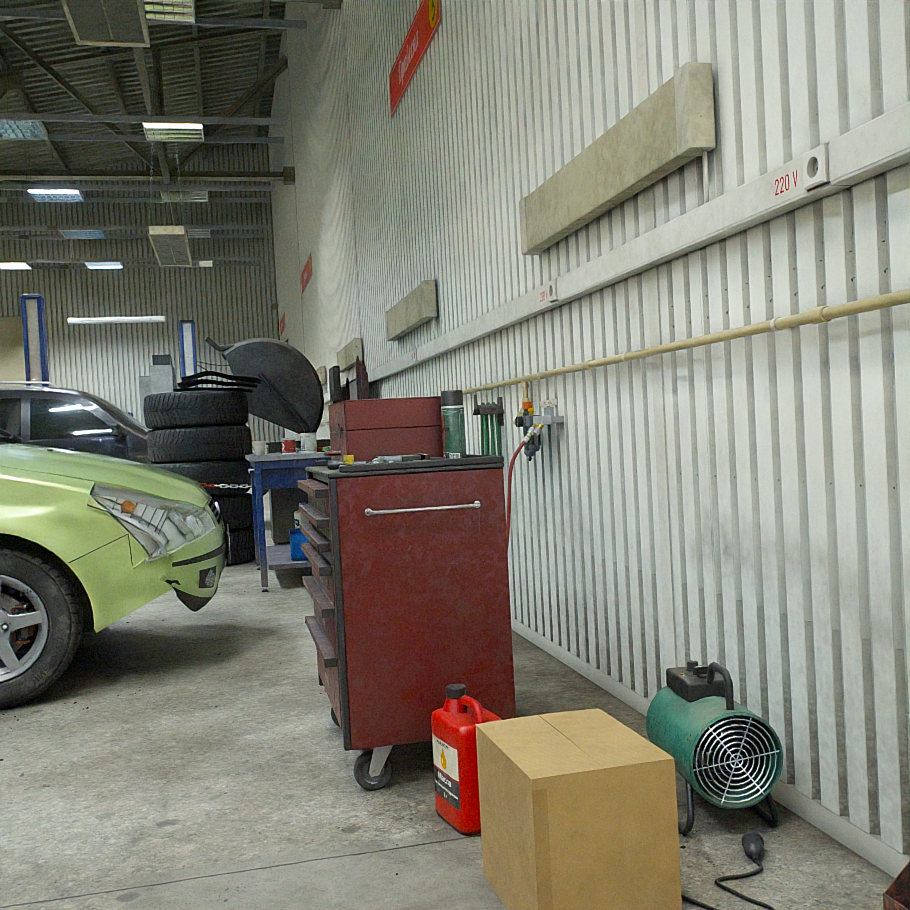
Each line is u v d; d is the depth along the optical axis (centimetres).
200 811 244.7
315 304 1256.7
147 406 730.9
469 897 192.1
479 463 251.7
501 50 411.0
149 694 363.6
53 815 247.4
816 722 216.7
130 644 458.4
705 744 215.6
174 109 1748.5
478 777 201.1
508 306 404.7
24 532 346.3
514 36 392.8
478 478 252.0
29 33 1319.7
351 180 866.0
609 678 331.9
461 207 494.8
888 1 178.3
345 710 244.8
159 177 1406.0
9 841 232.2
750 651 239.8
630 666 314.8
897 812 189.1
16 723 333.9
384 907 189.9
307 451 621.1
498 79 417.6
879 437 187.8
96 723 328.7
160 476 406.7
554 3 347.8
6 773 282.0
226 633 472.5
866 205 187.6
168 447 719.7
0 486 347.6
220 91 1711.8
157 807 249.0
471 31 454.9
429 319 570.7
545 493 391.1
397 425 280.9
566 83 339.4
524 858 174.6
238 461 739.2
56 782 272.0
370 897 194.3
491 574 253.1
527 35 377.2
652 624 295.5
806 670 216.9
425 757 276.4
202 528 401.1
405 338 661.7
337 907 190.9
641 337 292.6
